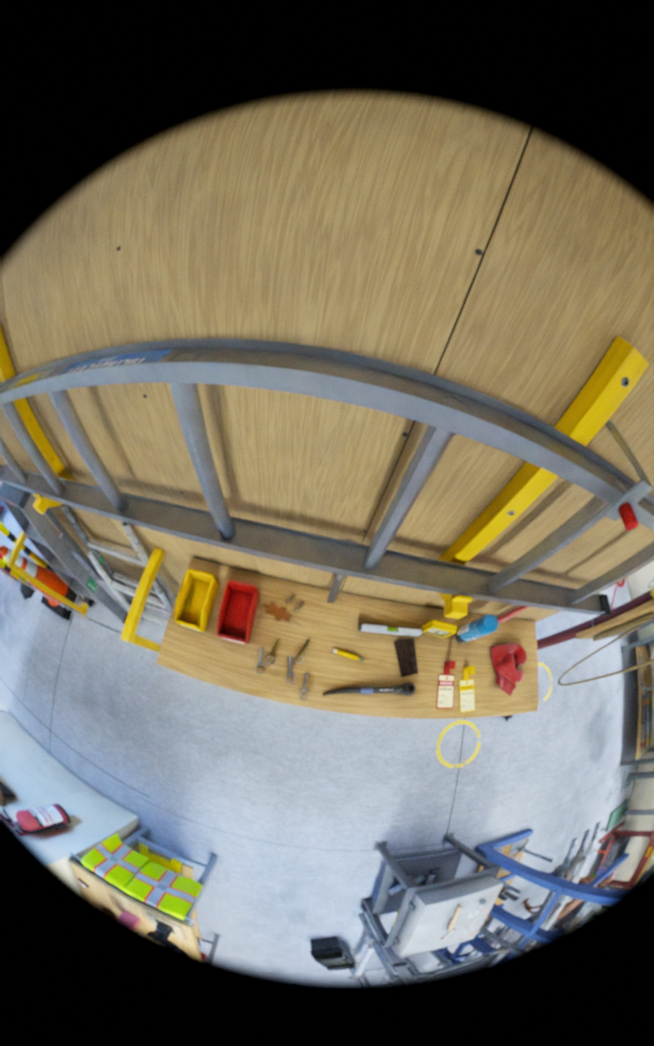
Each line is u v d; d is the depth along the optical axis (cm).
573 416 28.6
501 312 22.0
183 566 108.3
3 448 32.3
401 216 14.4
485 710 85.6
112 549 95.6
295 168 8.7
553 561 65.1
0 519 134.1
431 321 25.3
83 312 19.0
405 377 26.5
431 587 56.6
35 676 94.2
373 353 30.3
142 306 22.2
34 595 124.0
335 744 138.0
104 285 16.5
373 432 41.4
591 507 33.4
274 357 24.4
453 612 57.0
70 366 21.2
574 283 14.9
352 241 17.8
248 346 24.7
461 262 18.0
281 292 23.6
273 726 137.1
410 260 19.1
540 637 198.2
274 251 18.8
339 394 23.2
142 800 83.9
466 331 25.4
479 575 61.2
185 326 26.6
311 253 19.2
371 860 93.0
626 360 17.2
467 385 31.8
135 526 82.4
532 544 60.0
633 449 30.4
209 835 84.8
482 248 15.7
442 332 26.2
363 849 98.3
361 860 92.6
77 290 14.7
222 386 35.9
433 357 29.4
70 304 16.2
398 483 50.4
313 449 46.0
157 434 44.8
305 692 80.7
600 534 51.5
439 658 94.2
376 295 23.5
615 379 20.1
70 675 110.2
